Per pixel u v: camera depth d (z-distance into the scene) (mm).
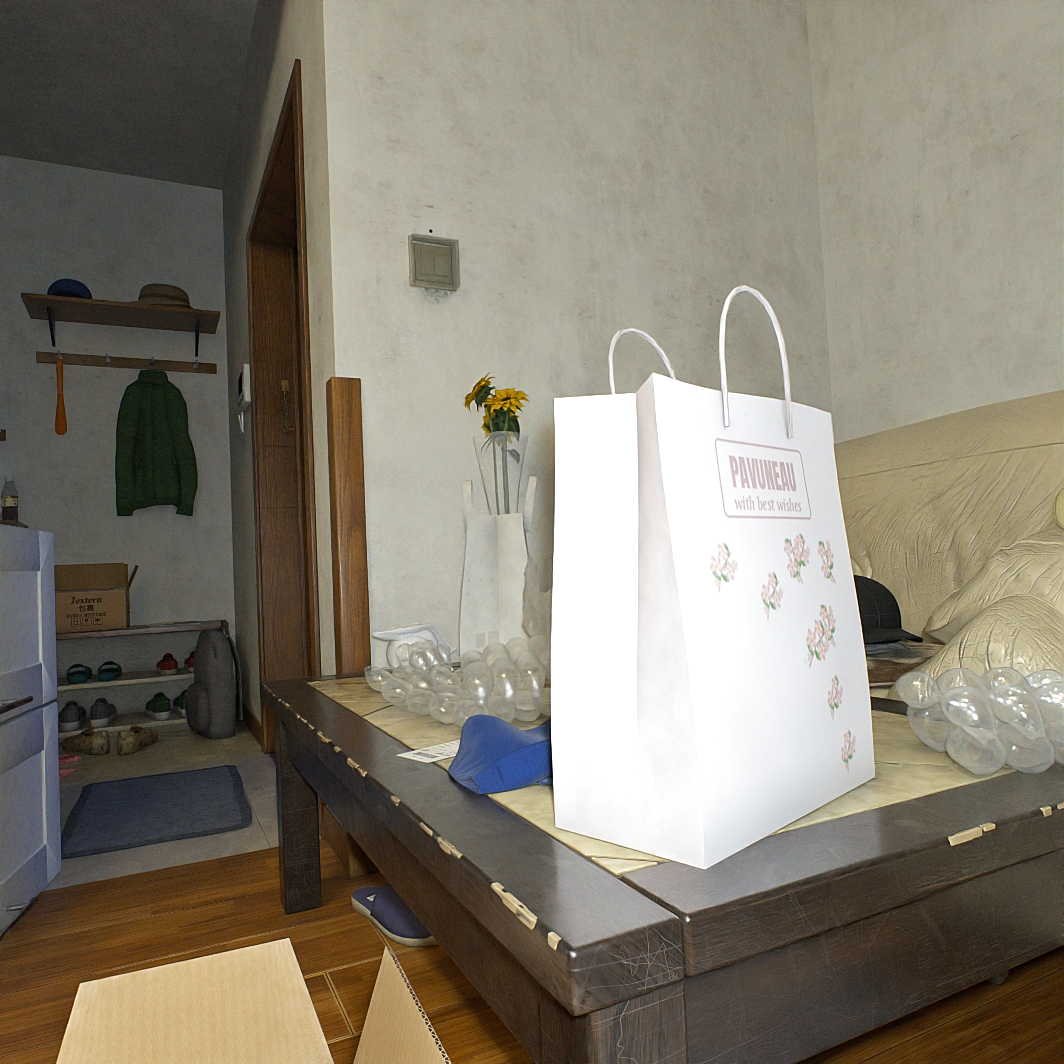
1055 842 591
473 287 1838
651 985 425
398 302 1753
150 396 3630
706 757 513
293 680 1540
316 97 1798
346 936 1362
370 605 1686
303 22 1919
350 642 1651
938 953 576
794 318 2293
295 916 1453
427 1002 1141
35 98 3100
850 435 2282
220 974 584
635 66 2087
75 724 3213
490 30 1897
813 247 2345
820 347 2333
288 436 2928
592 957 409
